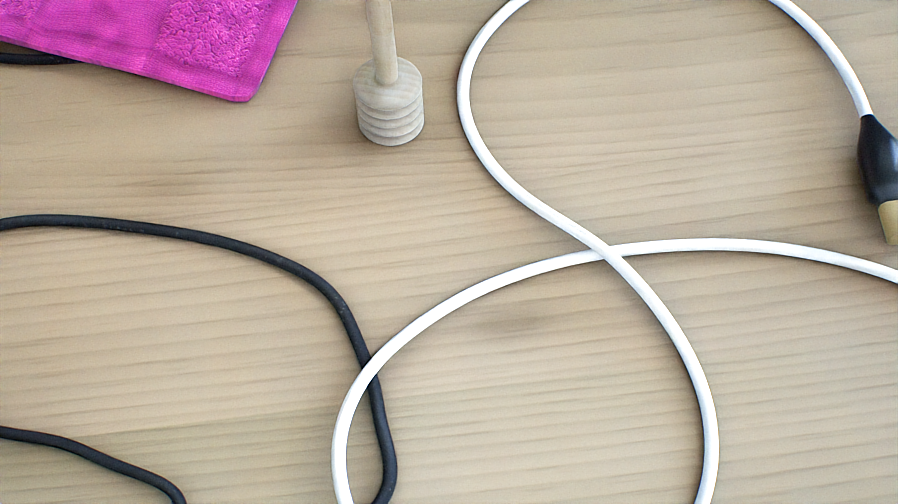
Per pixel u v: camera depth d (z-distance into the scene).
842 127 0.471
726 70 0.481
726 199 0.459
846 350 0.435
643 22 0.491
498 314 0.441
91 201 0.460
